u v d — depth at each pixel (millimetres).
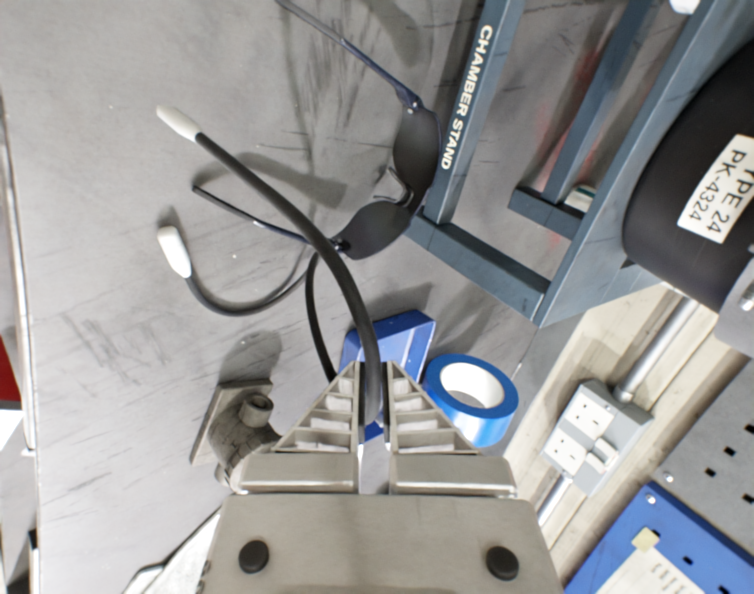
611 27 507
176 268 346
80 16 256
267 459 133
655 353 683
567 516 850
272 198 188
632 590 763
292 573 102
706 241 299
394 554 104
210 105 313
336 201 415
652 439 728
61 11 252
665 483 702
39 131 271
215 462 509
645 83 600
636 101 610
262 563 102
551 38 464
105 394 384
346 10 333
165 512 504
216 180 341
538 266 702
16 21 245
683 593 712
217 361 433
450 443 148
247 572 102
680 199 303
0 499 1290
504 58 370
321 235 172
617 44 461
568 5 455
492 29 356
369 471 739
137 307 359
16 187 279
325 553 105
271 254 404
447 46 398
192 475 498
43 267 308
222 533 110
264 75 323
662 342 675
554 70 491
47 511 415
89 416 387
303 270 435
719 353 654
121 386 388
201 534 553
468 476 127
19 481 1287
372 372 171
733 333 307
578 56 501
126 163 302
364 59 321
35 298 315
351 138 389
